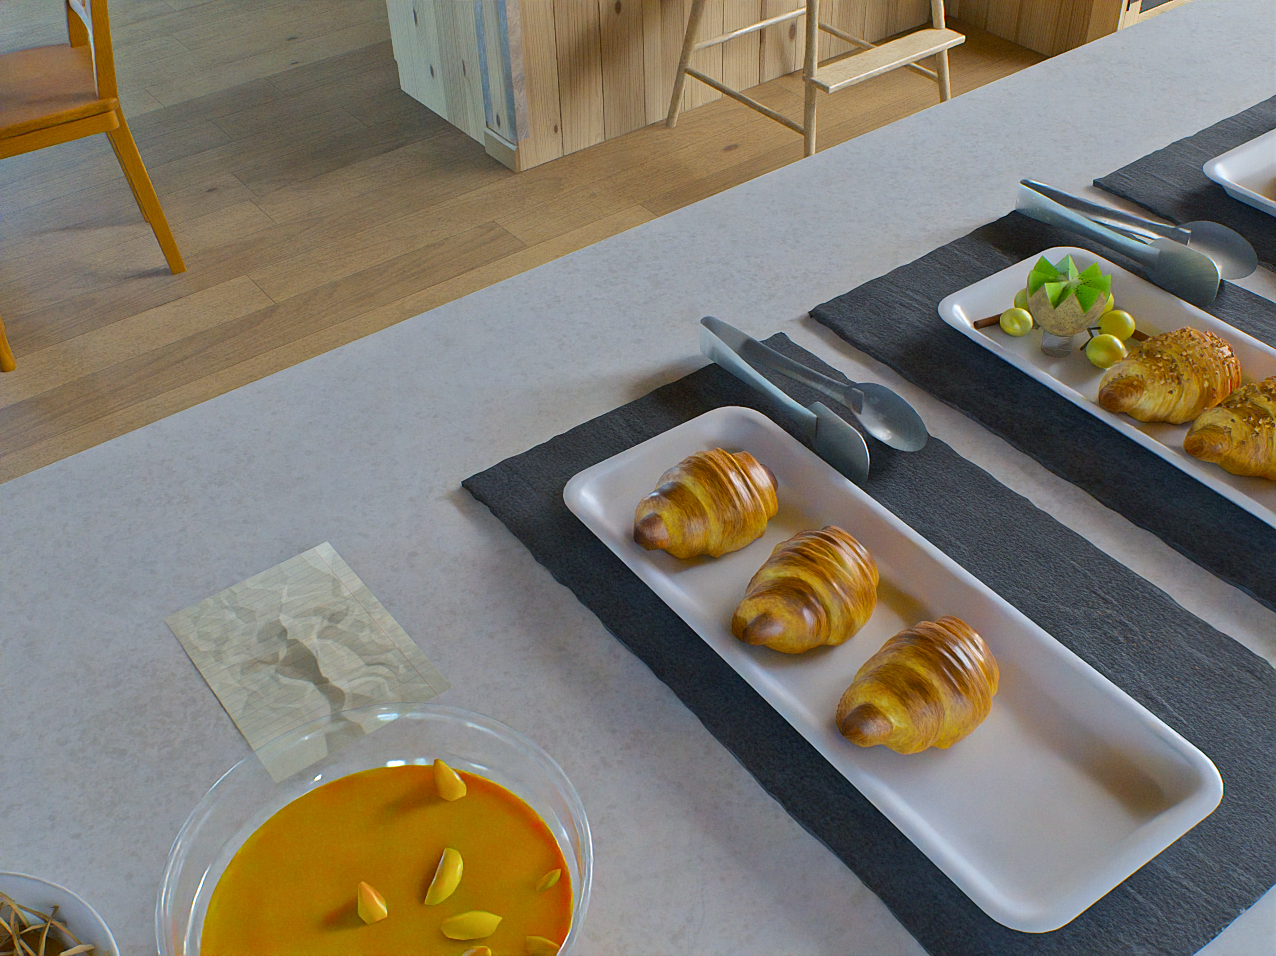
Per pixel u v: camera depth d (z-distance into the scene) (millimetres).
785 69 4009
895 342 1195
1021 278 1233
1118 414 1106
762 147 3687
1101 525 1025
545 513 1041
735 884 804
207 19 4434
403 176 3618
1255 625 946
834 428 1049
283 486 1082
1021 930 745
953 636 855
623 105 3715
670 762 872
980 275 1271
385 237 3388
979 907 781
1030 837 810
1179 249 1213
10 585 1007
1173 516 1020
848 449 1043
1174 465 1059
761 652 925
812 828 824
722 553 992
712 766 868
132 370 2996
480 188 3559
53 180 3651
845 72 3308
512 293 1281
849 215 1371
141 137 3824
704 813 842
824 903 793
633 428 1115
